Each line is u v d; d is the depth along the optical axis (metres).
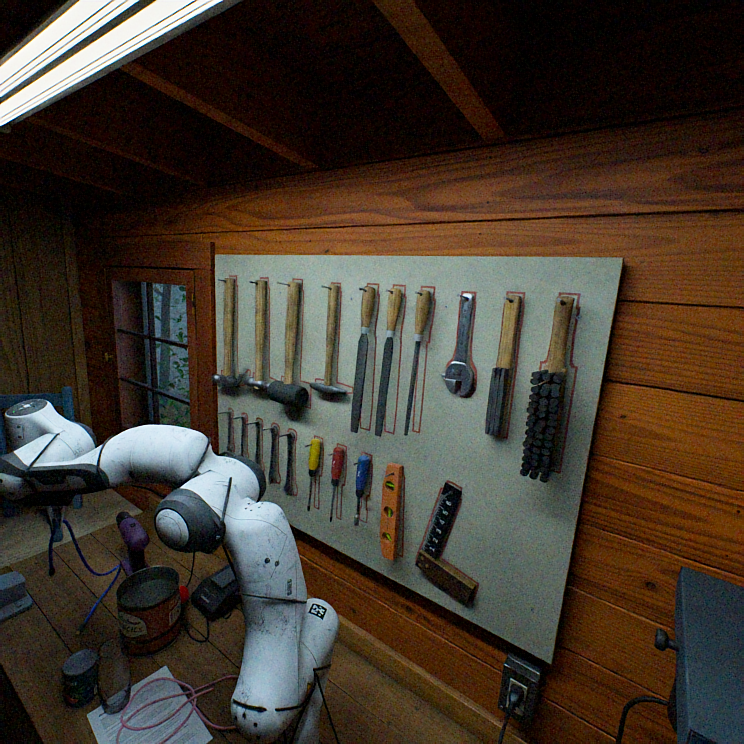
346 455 1.050
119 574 1.398
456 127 0.807
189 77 0.732
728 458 0.632
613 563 0.748
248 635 0.693
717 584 0.626
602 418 0.726
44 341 1.869
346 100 0.946
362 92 0.918
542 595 0.800
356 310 0.969
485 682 0.941
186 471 0.717
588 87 0.672
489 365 0.799
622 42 0.639
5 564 1.470
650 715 0.747
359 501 1.012
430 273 0.845
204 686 1.028
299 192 1.066
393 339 0.920
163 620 1.108
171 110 1.158
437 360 0.863
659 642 0.547
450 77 0.597
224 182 1.235
